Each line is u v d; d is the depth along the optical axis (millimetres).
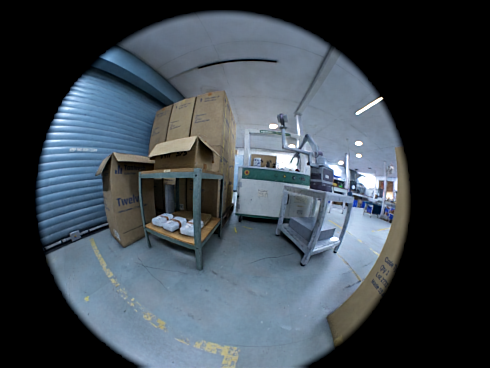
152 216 936
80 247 256
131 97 640
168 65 527
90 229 486
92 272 190
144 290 315
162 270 504
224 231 1152
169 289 382
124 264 422
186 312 272
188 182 1106
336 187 1746
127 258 486
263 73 741
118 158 435
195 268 585
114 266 359
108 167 472
